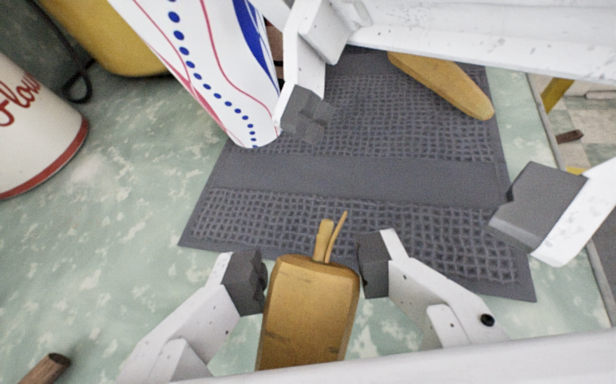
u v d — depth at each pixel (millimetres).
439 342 51
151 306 168
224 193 203
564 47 63
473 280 138
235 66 153
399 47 89
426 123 201
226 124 196
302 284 71
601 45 60
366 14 90
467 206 160
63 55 369
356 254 92
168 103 293
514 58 69
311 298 69
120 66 286
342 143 207
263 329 77
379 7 85
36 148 242
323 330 70
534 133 181
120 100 317
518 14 62
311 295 69
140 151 256
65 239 213
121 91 328
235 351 145
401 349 130
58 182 255
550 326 124
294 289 72
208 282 77
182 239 187
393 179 180
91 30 251
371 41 96
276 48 216
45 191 251
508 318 129
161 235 197
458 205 161
